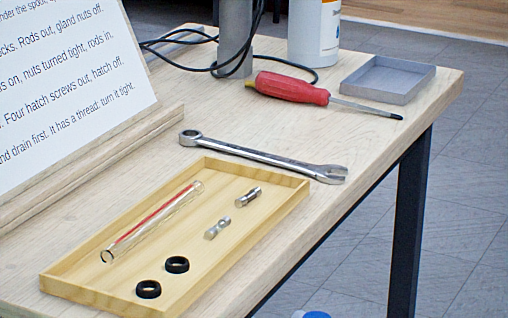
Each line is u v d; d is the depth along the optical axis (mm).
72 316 952
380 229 2968
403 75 1526
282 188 1183
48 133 1196
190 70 1486
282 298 2635
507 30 4631
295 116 1383
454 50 4371
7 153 1140
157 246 1061
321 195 1179
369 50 4348
